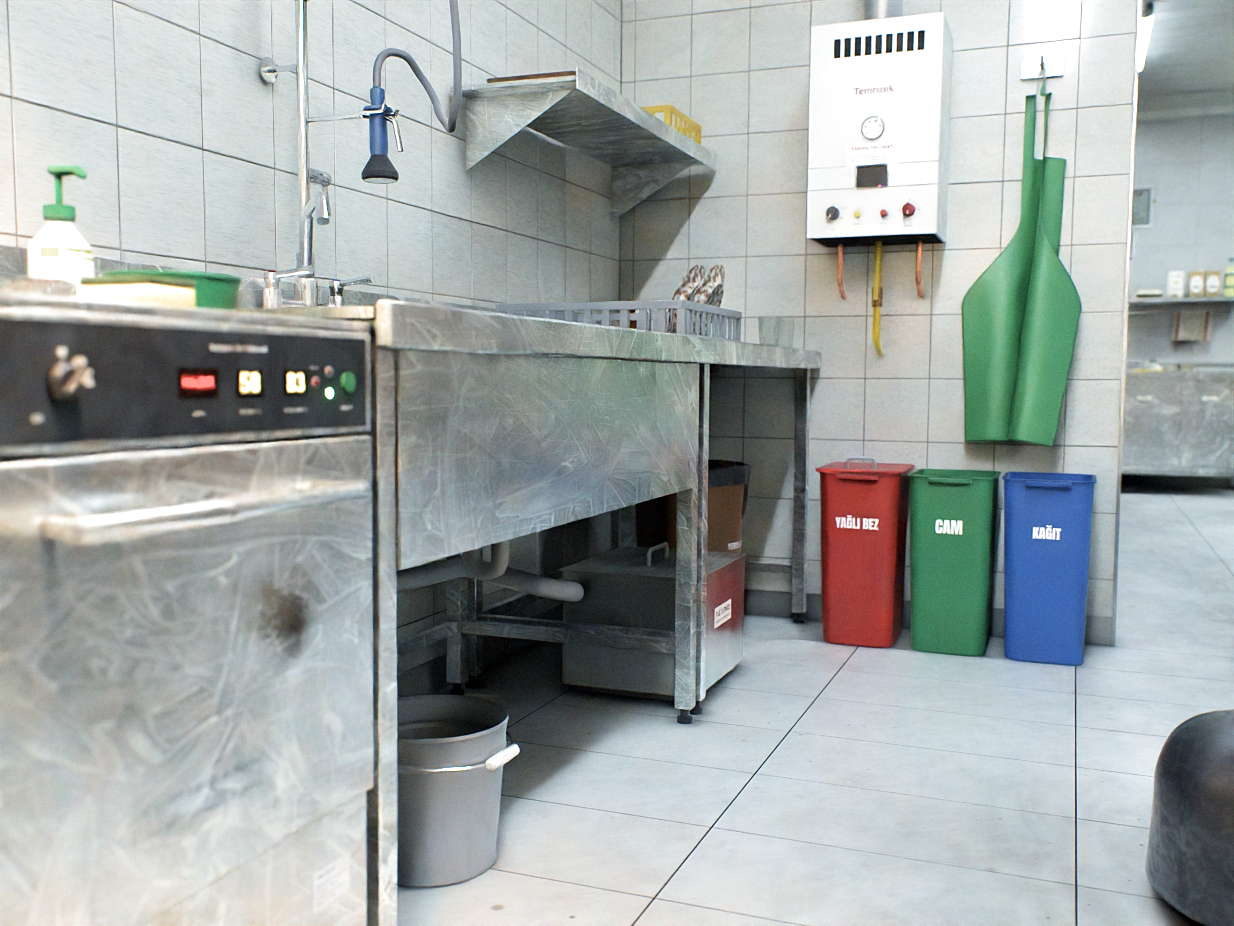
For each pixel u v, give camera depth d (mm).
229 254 2176
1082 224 3479
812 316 3789
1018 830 2074
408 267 2755
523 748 2501
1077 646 3258
